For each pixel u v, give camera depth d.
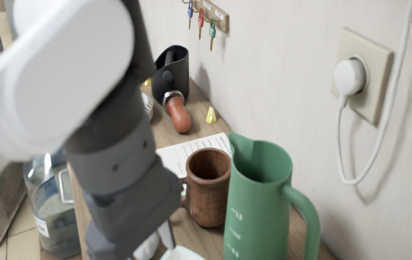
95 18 0.266
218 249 0.619
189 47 1.100
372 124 0.492
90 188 0.346
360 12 0.477
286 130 0.690
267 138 0.762
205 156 0.662
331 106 0.561
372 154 0.468
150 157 0.360
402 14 0.421
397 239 0.488
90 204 0.369
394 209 0.483
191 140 0.857
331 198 0.601
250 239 0.512
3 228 1.805
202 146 0.838
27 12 0.304
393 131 0.462
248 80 0.793
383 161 0.486
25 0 0.313
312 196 0.650
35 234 1.839
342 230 0.590
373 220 0.522
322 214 0.632
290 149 0.689
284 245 0.534
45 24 0.251
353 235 0.568
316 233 0.447
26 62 0.243
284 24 0.635
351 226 0.568
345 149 0.549
